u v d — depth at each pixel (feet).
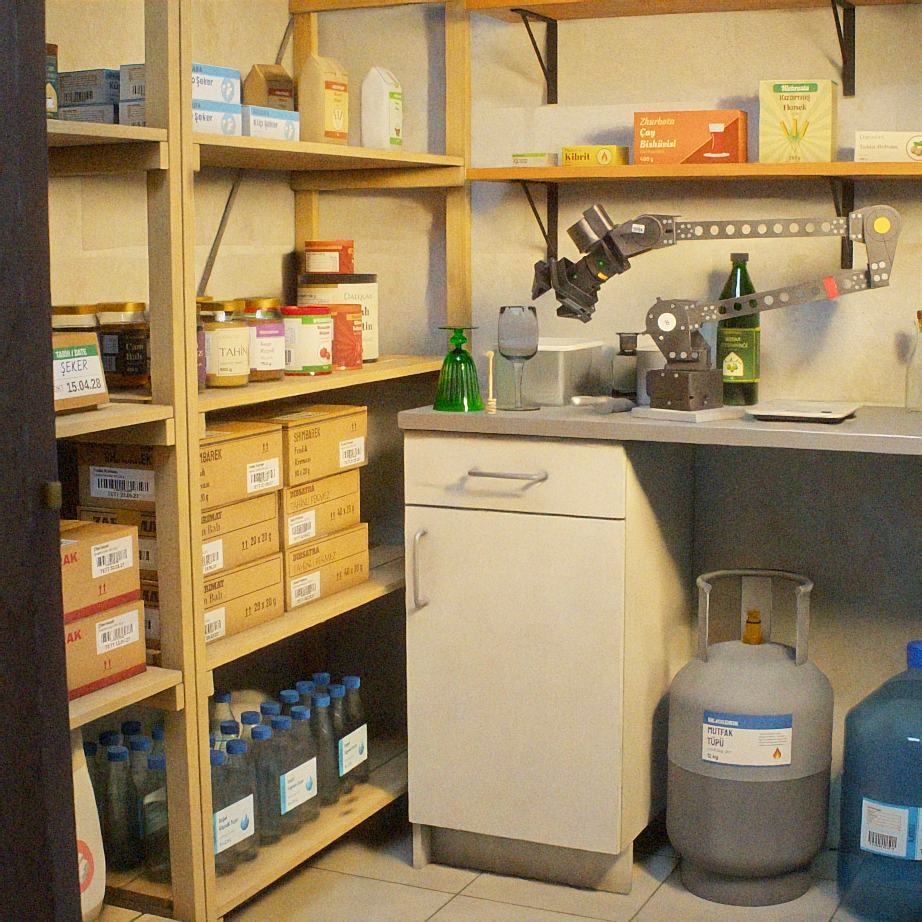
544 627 9.260
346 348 9.564
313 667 11.452
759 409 8.911
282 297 10.970
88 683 7.395
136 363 8.450
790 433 8.441
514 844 9.775
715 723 9.110
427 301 10.875
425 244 10.829
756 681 9.112
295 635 11.388
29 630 3.906
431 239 10.801
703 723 9.161
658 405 9.002
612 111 10.146
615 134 10.159
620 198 10.203
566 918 9.165
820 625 10.023
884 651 9.870
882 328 9.613
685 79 9.920
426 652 9.610
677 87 9.948
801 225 8.737
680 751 9.347
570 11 9.784
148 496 8.115
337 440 9.431
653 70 9.998
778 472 10.003
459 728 9.585
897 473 9.689
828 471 9.868
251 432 8.558
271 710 9.477
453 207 10.518
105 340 8.409
